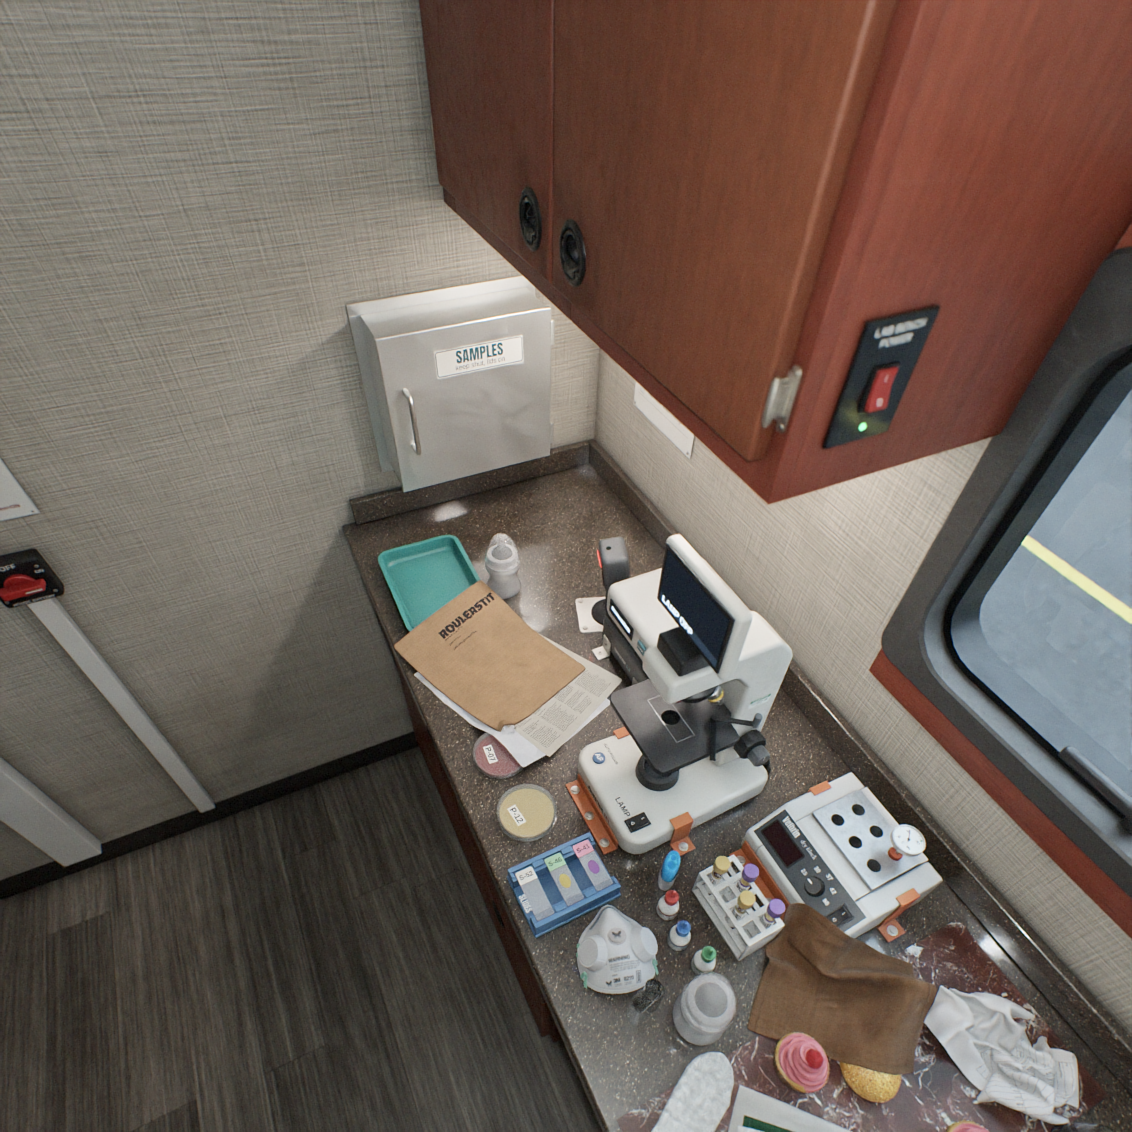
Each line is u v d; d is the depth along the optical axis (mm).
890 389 584
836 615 1062
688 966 922
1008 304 581
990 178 479
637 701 956
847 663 1075
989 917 950
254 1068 1616
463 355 1218
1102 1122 824
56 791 1666
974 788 924
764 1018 882
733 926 930
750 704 944
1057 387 658
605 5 579
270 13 899
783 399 559
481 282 1247
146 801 1828
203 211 1005
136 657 1495
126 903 1853
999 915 932
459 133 932
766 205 490
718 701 886
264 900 1869
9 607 1259
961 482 791
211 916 1837
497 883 990
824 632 1101
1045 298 597
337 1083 1601
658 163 581
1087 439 720
